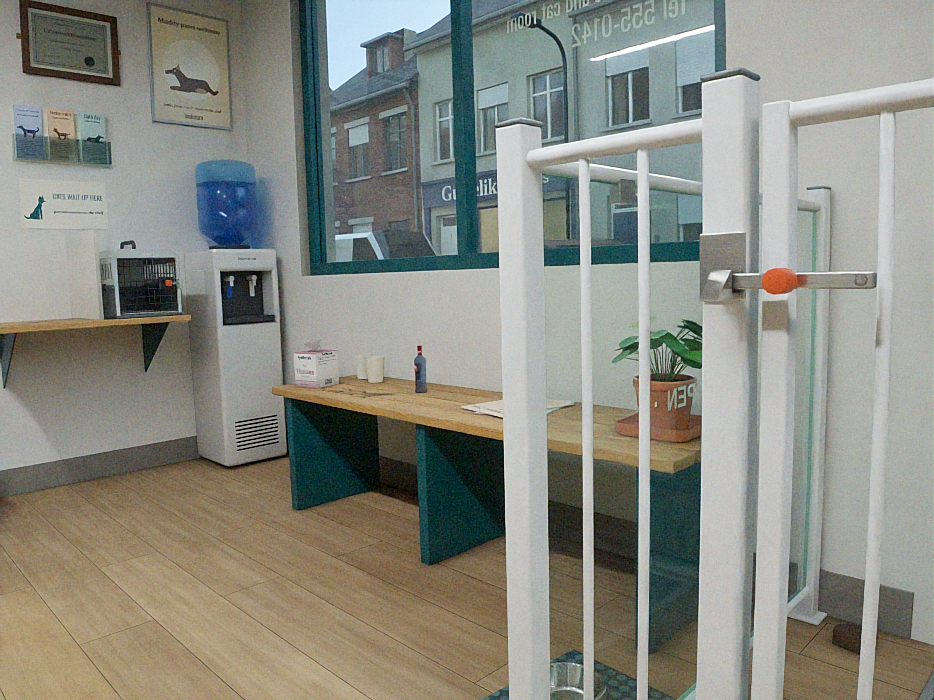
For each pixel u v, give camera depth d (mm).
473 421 1816
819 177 1550
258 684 1415
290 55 3050
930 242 1405
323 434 2571
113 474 3034
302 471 2515
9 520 2450
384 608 1744
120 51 2955
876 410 565
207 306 3063
